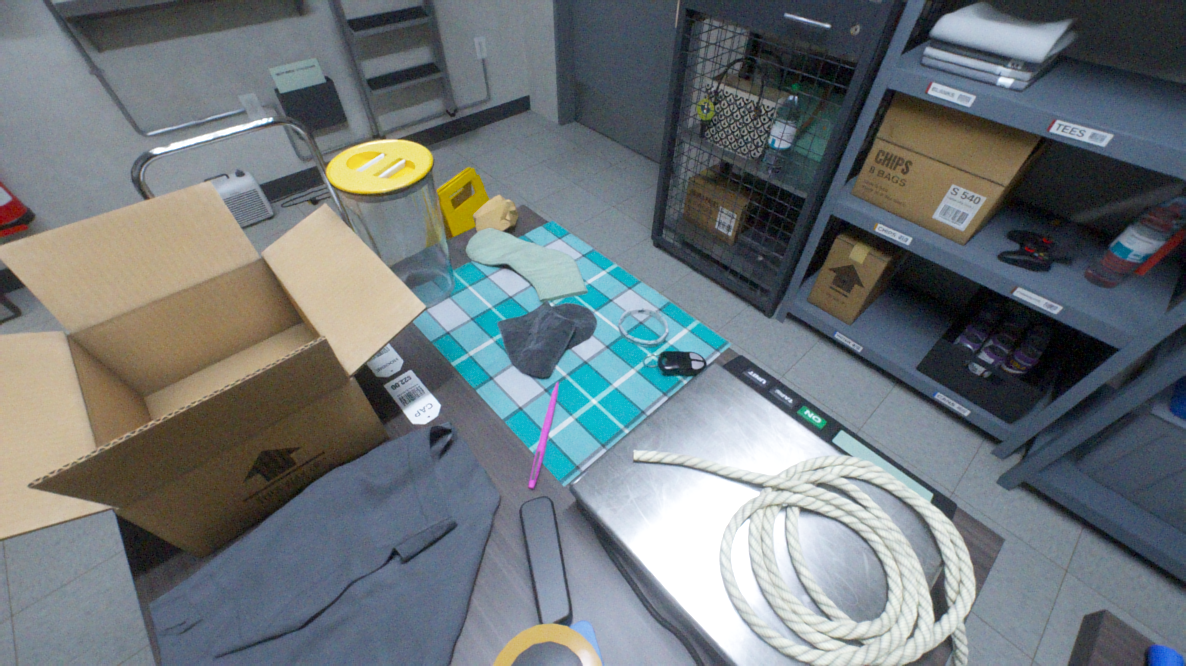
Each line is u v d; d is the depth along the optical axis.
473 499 0.540
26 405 0.449
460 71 2.830
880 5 1.189
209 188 0.587
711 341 0.715
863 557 0.456
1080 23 1.302
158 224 0.564
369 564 0.484
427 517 0.526
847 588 0.438
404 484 0.545
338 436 0.536
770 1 1.369
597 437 0.604
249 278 0.636
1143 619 1.281
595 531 0.509
